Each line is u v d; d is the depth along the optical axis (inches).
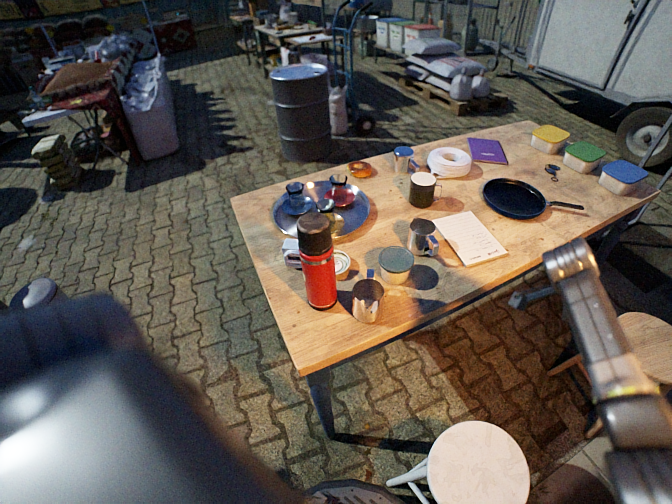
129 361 4.91
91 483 3.57
